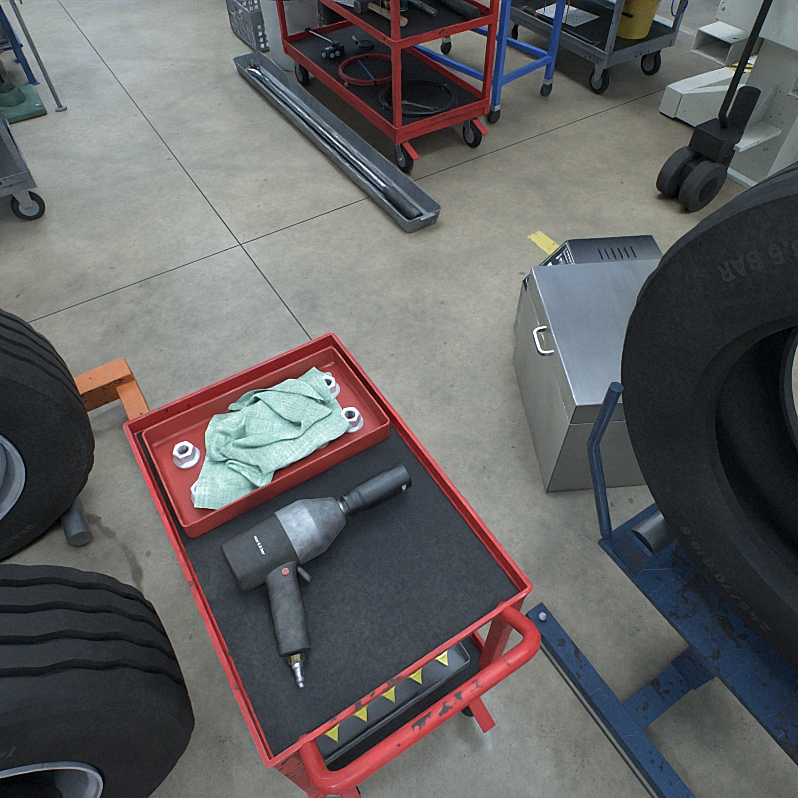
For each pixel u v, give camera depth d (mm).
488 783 1277
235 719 1361
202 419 1105
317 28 3235
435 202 2481
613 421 1452
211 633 845
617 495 1700
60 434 1362
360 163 2725
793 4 2004
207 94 3275
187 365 2037
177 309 2211
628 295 1620
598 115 3057
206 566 937
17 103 3145
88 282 2315
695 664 1296
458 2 2486
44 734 746
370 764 698
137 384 1818
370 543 956
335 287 2272
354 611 889
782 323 684
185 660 1443
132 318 2186
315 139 2860
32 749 750
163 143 2958
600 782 1274
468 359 2032
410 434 1051
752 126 2463
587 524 1646
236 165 2820
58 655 773
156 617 1044
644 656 1430
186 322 2168
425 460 1035
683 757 1300
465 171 2755
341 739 1154
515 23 3464
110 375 1795
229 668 815
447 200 2614
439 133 2972
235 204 2623
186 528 936
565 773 1285
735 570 942
